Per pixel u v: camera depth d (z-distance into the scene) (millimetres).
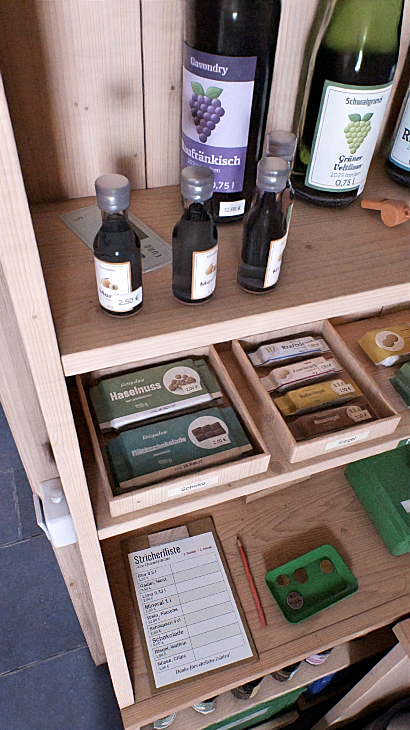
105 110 481
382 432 672
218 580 869
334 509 973
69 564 1069
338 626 833
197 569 880
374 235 508
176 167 544
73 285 434
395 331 789
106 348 388
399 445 691
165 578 867
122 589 856
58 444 446
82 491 509
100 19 430
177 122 512
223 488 618
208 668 780
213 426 643
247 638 811
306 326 774
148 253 469
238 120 435
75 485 497
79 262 456
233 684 773
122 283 383
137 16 438
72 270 448
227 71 407
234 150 453
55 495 672
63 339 391
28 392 693
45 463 810
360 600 862
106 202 343
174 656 789
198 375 700
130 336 396
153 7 437
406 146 549
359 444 670
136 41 450
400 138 552
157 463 604
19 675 1553
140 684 765
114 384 681
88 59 447
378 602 861
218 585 864
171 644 800
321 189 522
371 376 753
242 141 449
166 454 613
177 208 525
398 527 875
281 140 398
